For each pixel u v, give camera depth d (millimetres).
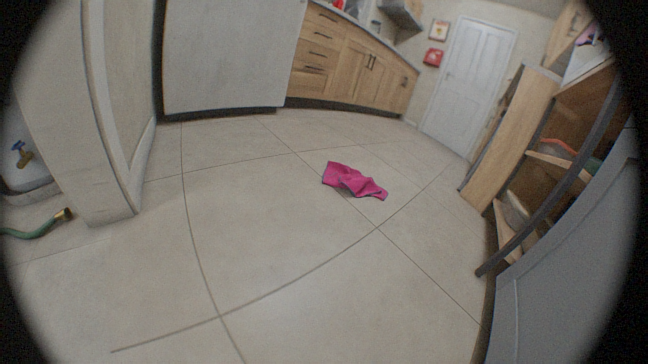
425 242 480
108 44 133
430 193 762
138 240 251
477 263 432
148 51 402
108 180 207
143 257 231
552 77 276
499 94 1315
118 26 144
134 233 257
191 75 628
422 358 198
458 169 1348
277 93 1016
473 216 700
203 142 640
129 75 270
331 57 1203
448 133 2062
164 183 406
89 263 151
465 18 1223
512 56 988
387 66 1637
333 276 341
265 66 852
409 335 242
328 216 486
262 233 387
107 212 225
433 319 272
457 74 1683
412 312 287
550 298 104
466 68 1550
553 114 328
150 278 209
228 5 502
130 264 205
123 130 269
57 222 143
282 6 646
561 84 230
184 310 197
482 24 1097
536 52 717
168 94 602
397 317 277
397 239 469
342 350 214
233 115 969
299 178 598
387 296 318
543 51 640
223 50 651
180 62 551
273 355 188
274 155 682
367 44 1296
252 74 838
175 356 131
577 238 103
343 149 896
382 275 362
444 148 1970
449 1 1254
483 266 369
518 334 120
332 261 372
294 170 630
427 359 195
